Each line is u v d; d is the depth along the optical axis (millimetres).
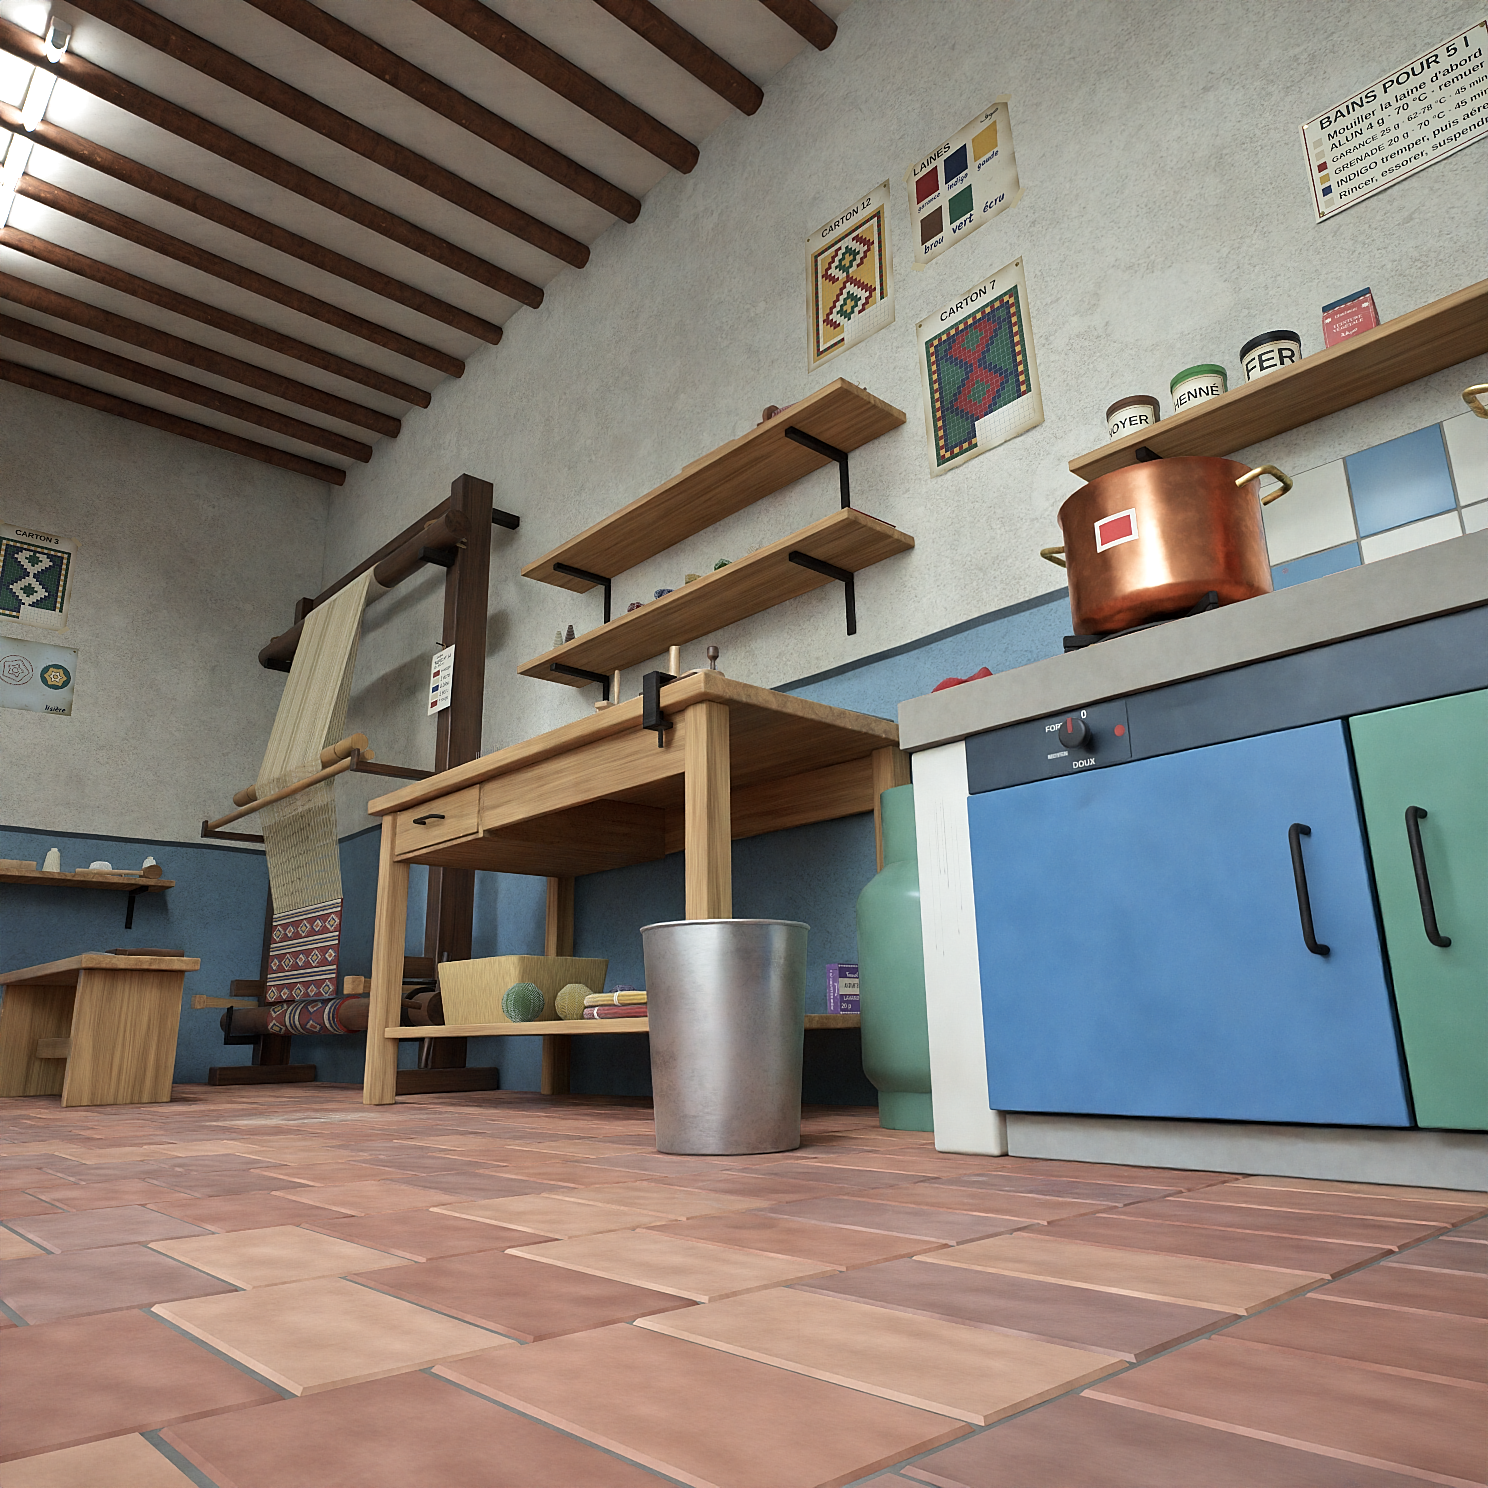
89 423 4786
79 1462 404
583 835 2712
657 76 3203
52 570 4564
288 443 5125
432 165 3477
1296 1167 1093
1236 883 1149
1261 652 1166
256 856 4885
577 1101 2693
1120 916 1240
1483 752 1001
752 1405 455
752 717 2096
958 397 2456
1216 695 1207
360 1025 3448
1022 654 2214
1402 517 1706
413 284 4065
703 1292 657
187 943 4619
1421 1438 404
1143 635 1272
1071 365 2243
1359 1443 400
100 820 4493
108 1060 2928
